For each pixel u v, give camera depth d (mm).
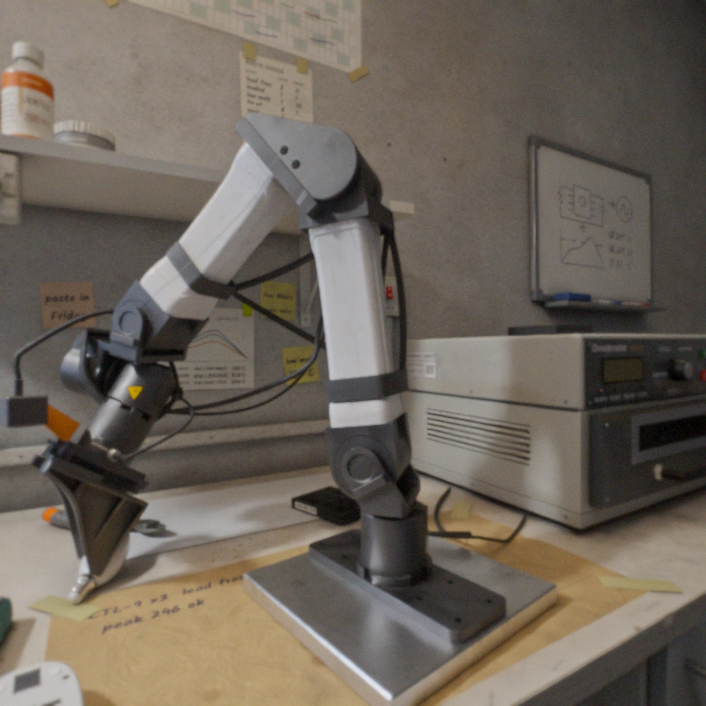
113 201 678
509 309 1200
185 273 452
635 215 1475
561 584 441
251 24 853
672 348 644
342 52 950
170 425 787
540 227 1243
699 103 1723
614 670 349
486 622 345
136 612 402
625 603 405
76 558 511
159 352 510
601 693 482
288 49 891
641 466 577
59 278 705
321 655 334
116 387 478
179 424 795
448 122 1095
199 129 809
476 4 1141
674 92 1628
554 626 373
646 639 371
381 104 1000
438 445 773
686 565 474
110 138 653
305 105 909
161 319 456
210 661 337
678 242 1638
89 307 725
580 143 1350
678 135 1640
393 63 1015
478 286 1145
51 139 559
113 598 425
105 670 327
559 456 569
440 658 312
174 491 756
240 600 421
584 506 548
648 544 528
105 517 439
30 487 687
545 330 872
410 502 397
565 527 584
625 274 1447
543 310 1267
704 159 1740
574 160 1317
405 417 439
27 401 382
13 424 375
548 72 1278
